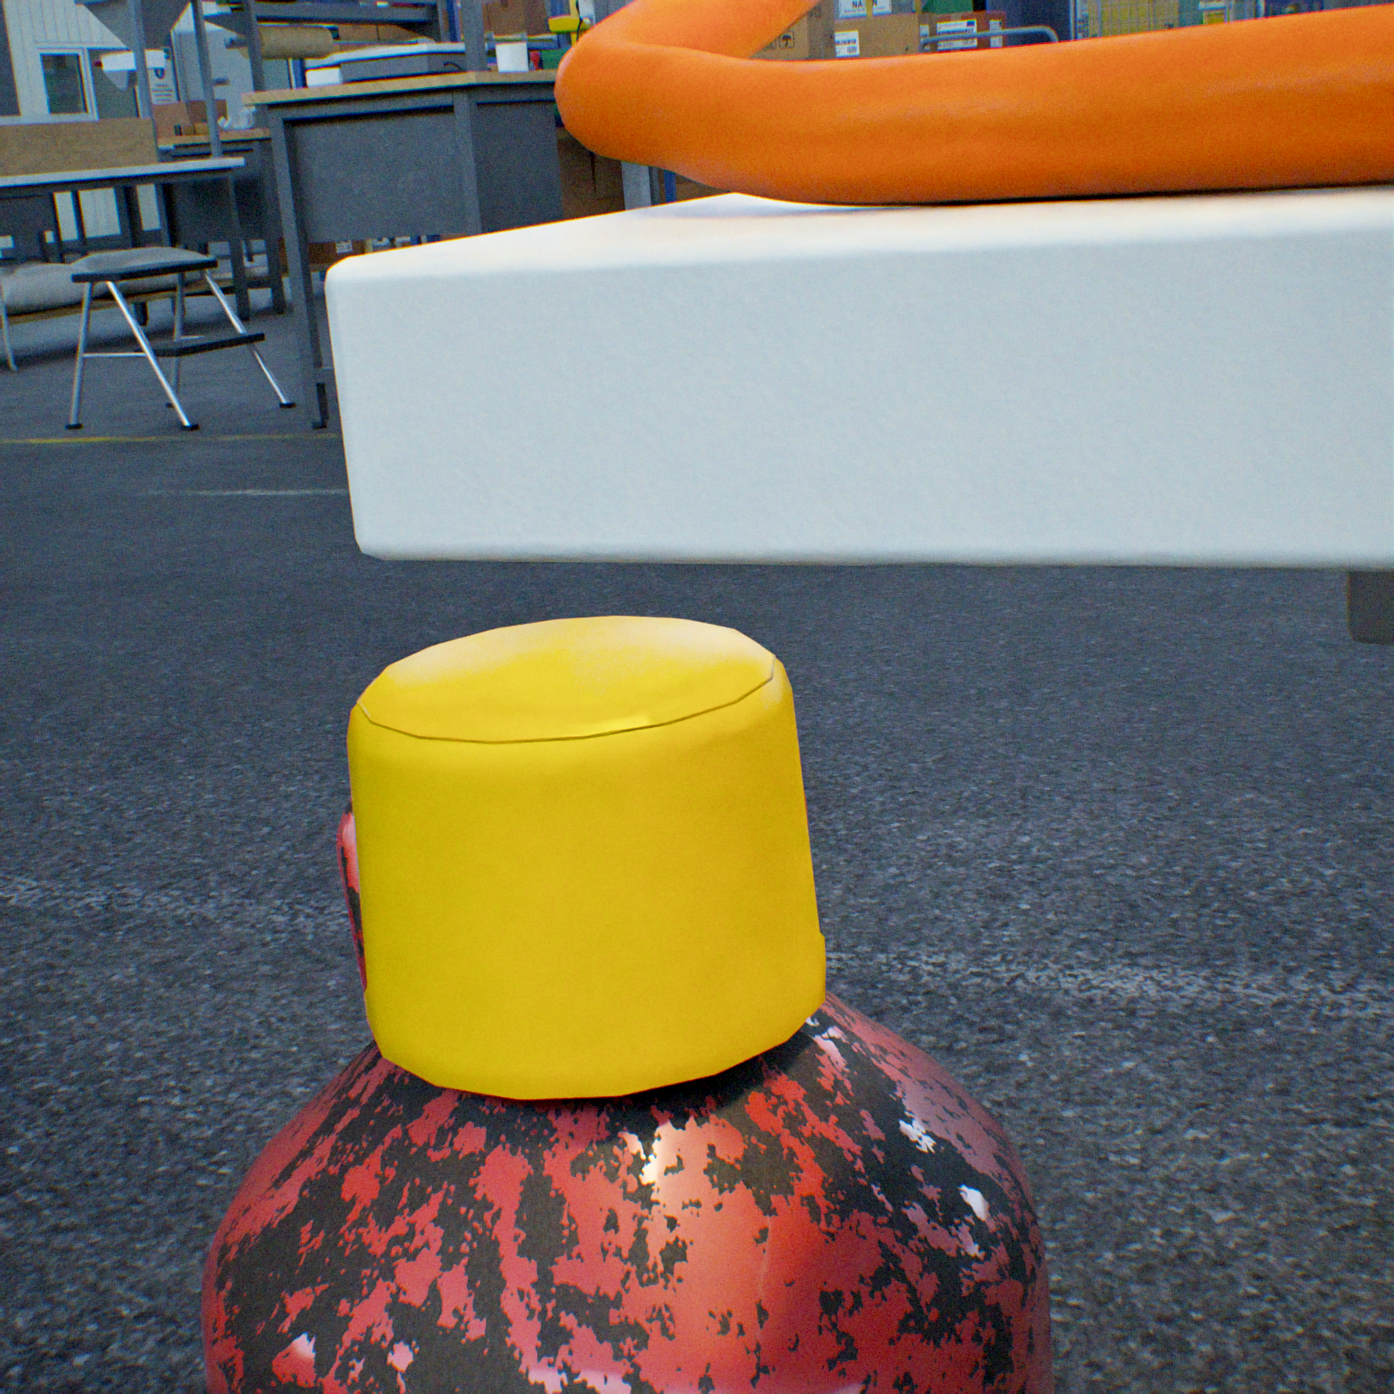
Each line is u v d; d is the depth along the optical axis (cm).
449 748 61.0
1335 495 15.3
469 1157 63.6
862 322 16.4
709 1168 62.8
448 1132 64.5
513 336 17.6
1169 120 16.5
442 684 64.3
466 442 18.1
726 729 62.1
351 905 75.3
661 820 61.0
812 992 66.5
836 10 2347.1
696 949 62.1
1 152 811.0
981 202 18.6
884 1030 74.7
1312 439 15.3
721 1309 60.4
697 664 64.3
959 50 956.9
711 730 61.7
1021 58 17.7
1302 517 15.5
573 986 61.5
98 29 1988.7
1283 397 15.3
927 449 16.5
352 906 75.2
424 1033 63.8
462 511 18.3
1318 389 15.2
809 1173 63.8
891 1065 70.5
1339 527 15.4
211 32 2079.7
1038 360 15.9
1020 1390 65.9
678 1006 62.2
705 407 17.1
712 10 25.9
